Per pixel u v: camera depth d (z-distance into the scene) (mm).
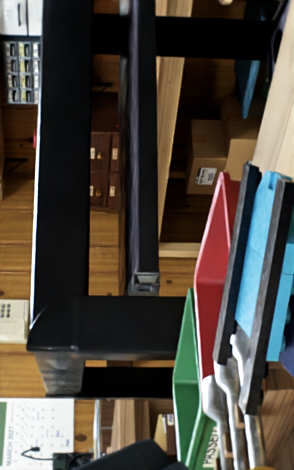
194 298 596
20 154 3624
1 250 3401
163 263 3421
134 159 773
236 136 3077
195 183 3259
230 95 3410
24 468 2772
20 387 2984
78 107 808
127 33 927
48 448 2827
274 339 212
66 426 2889
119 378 1296
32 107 3419
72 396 1235
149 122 763
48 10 836
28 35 3007
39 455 2808
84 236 771
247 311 238
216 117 3502
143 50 784
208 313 564
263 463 358
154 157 753
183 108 3456
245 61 2910
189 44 1477
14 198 3600
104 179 3405
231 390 420
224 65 3287
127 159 881
